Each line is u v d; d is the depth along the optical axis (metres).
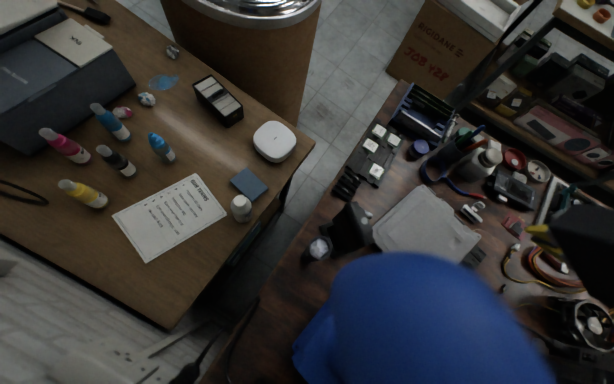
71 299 0.530
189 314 0.923
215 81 0.790
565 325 0.597
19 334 0.361
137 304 0.623
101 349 0.357
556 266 0.684
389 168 0.679
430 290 0.102
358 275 0.137
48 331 0.398
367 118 1.914
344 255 0.578
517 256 0.675
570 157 1.959
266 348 0.491
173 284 0.649
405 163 0.695
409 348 0.094
